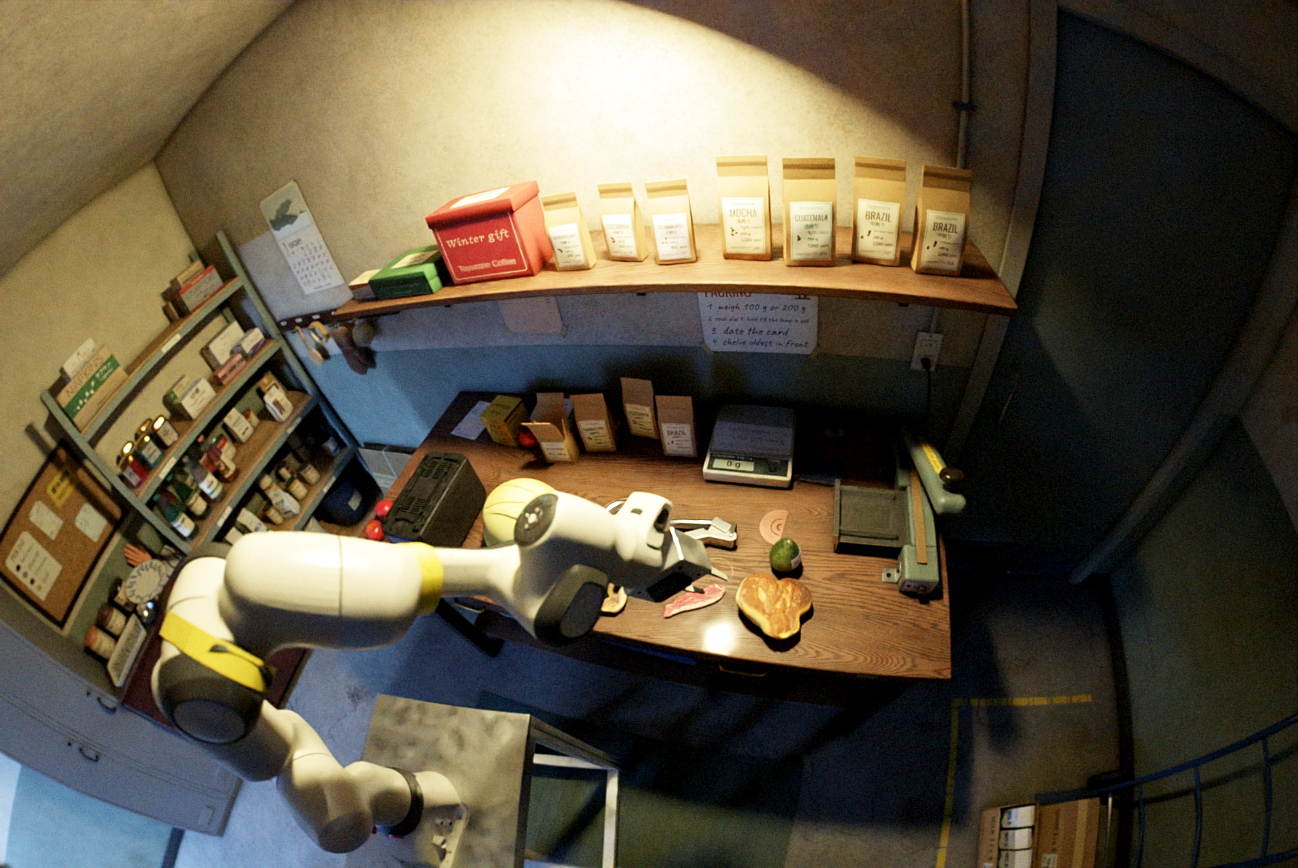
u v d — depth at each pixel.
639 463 1.274
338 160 1.021
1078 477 1.183
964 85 0.567
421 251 1.051
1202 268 0.555
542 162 0.957
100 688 0.798
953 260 0.671
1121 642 1.206
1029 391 1.047
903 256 0.766
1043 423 1.100
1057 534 1.404
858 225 0.707
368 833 0.404
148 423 1.258
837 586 0.933
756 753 1.435
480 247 0.887
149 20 0.246
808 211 0.690
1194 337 0.680
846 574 0.948
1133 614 1.179
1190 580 0.873
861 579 0.932
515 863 0.601
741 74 0.712
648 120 0.833
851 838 1.142
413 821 0.560
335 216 1.183
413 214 1.136
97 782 0.611
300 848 1.193
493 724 0.794
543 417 1.269
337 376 1.852
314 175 1.069
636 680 1.708
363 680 1.811
